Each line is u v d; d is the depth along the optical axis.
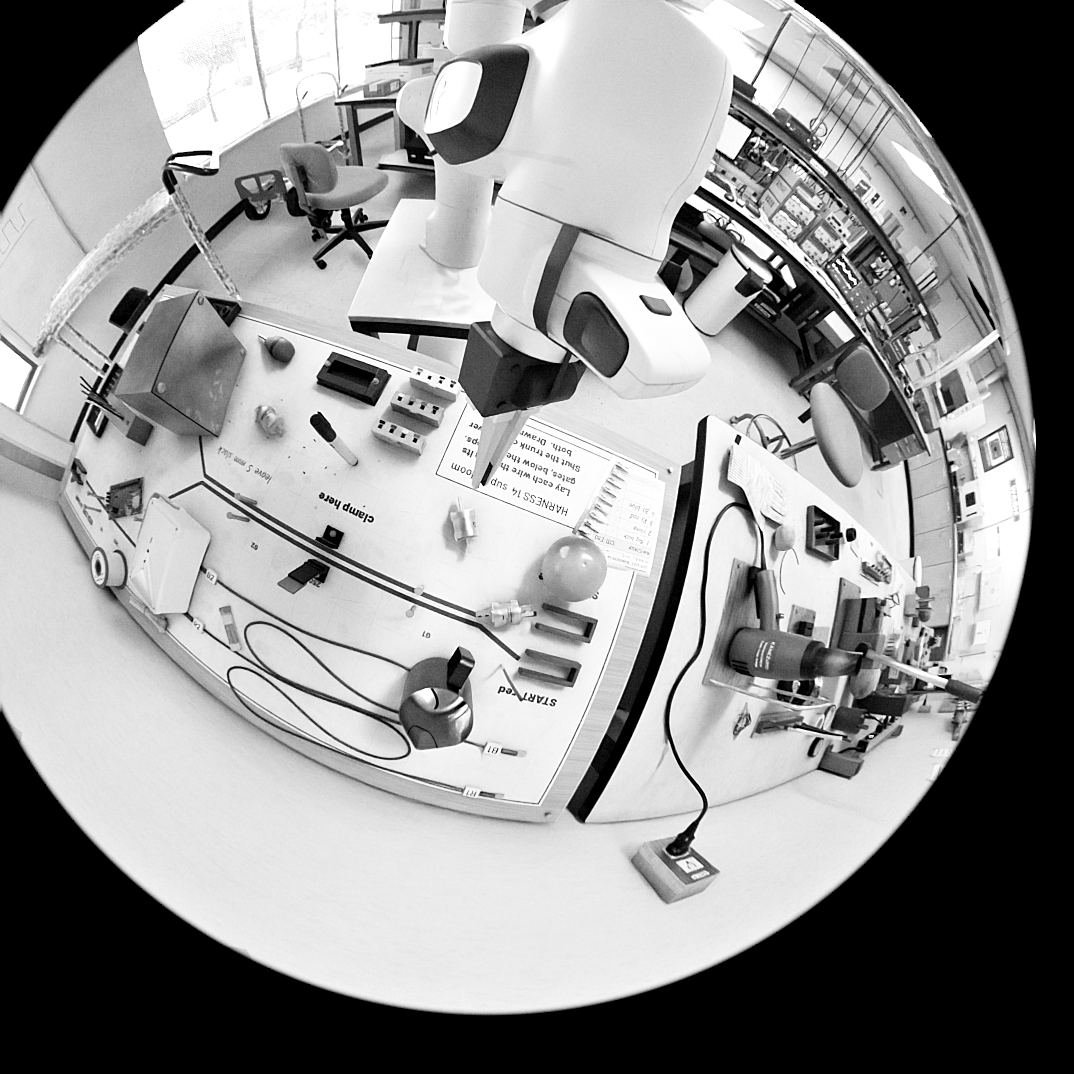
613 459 0.433
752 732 0.343
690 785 0.310
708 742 0.340
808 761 0.305
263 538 0.346
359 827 0.196
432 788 0.277
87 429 0.322
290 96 1.169
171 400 0.263
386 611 0.344
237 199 1.527
